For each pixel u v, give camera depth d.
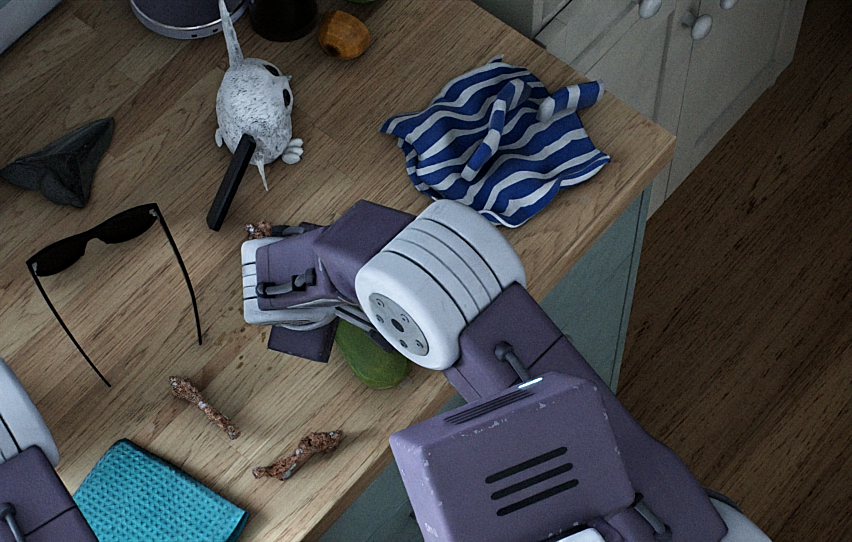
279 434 1.936
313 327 1.684
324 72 2.147
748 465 2.913
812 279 3.068
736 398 2.968
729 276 3.071
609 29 2.411
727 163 3.173
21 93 2.137
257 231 2.028
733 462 2.916
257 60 2.022
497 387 1.358
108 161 2.092
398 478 2.076
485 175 2.067
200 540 1.872
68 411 1.949
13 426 1.334
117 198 2.070
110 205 2.066
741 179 3.158
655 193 2.974
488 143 2.036
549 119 2.090
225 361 1.976
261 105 1.999
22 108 2.127
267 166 2.088
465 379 1.389
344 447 1.929
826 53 3.280
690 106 2.860
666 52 2.638
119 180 2.081
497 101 2.056
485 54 2.157
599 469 0.934
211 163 2.090
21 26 2.157
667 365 2.996
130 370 1.971
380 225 1.420
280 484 1.910
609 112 2.120
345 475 1.915
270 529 1.887
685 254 3.091
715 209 3.131
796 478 2.902
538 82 2.135
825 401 2.964
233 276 2.023
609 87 2.552
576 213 2.058
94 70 2.151
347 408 1.950
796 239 3.103
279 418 1.945
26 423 1.337
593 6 2.313
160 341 1.987
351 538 2.067
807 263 3.082
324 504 1.900
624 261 2.288
